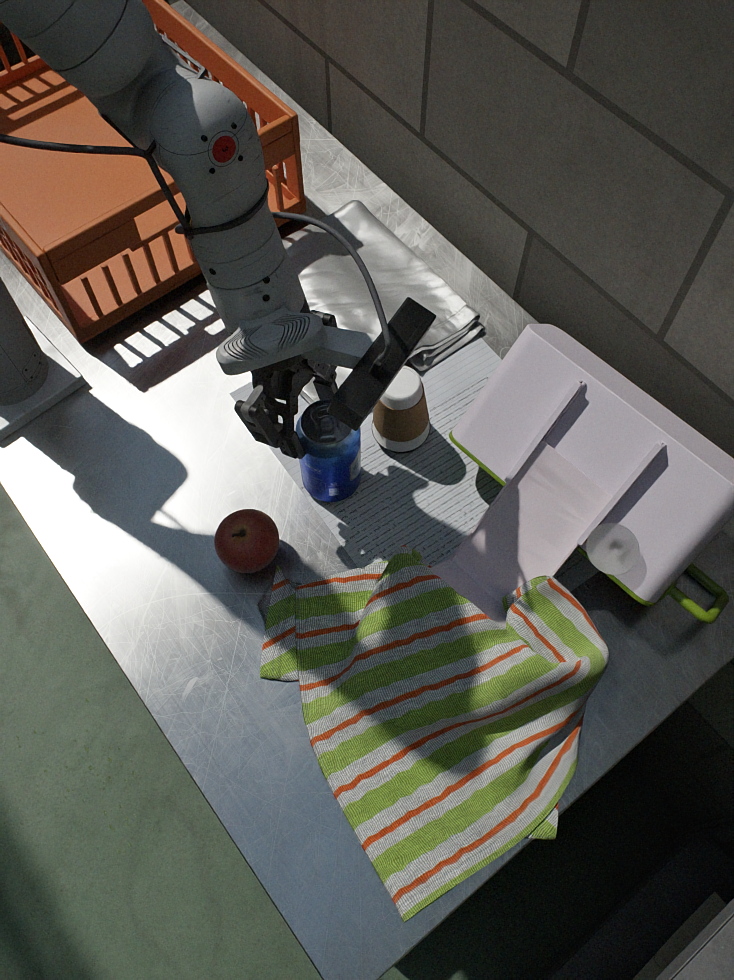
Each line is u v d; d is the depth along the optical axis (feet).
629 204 2.661
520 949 4.916
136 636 2.758
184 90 1.772
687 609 2.589
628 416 2.492
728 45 2.084
